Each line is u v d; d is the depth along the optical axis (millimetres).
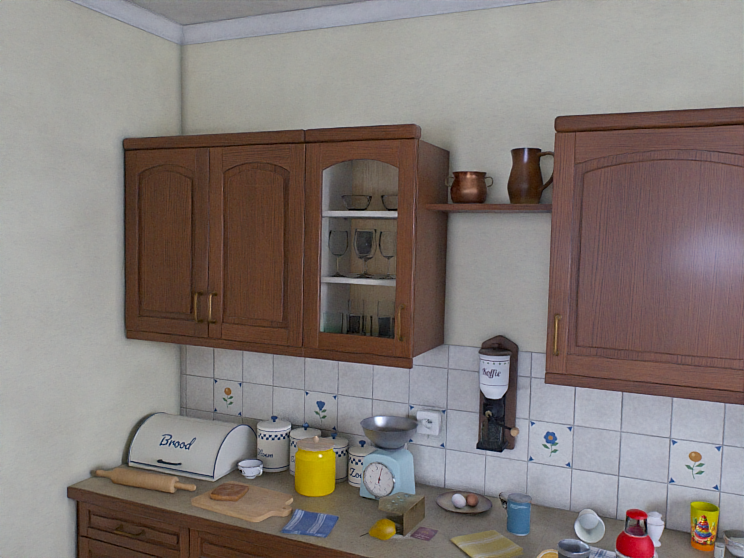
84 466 2488
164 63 2772
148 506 2263
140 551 2335
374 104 2510
